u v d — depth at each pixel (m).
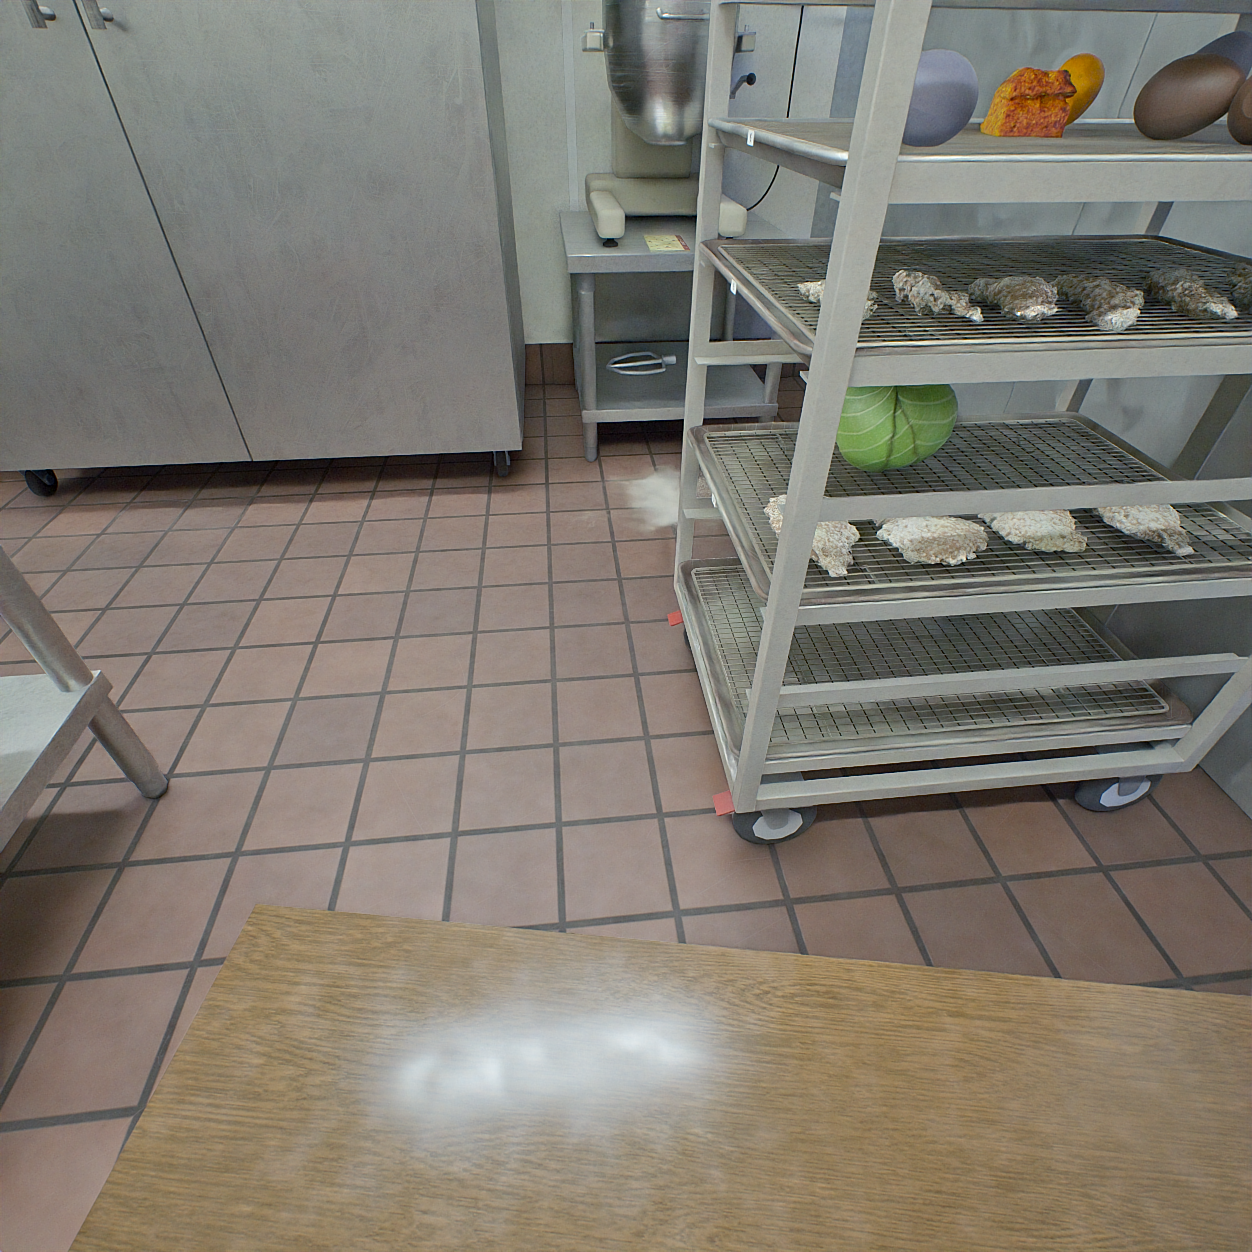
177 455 1.652
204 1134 0.368
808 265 0.768
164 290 1.422
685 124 1.572
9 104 1.208
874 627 1.056
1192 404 1.097
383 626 1.394
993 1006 0.422
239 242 1.382
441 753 1.136
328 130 1.282
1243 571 0.736
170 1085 0.386
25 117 1.222
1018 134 0.609
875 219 0.442
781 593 0.642
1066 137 0.611
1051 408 1.409
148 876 0.959
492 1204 0.346
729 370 2.149
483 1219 0.342
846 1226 0.341
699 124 1.591
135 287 1.413
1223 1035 0.410
